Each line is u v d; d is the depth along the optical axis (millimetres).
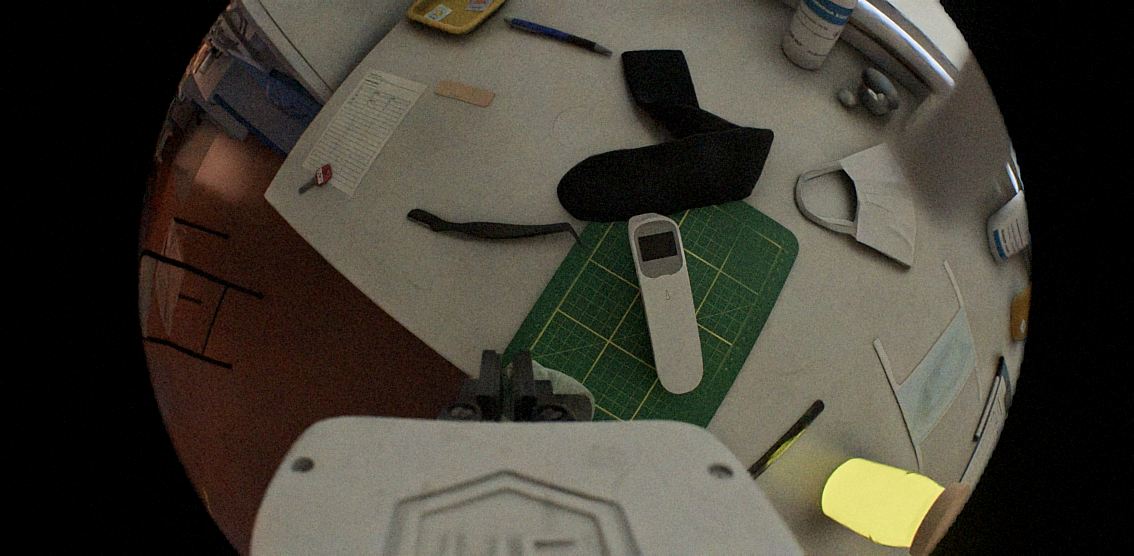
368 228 377
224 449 1141
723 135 349
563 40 415
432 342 350
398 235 374
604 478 70
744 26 413
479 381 130
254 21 257
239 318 1269
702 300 344
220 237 1297
